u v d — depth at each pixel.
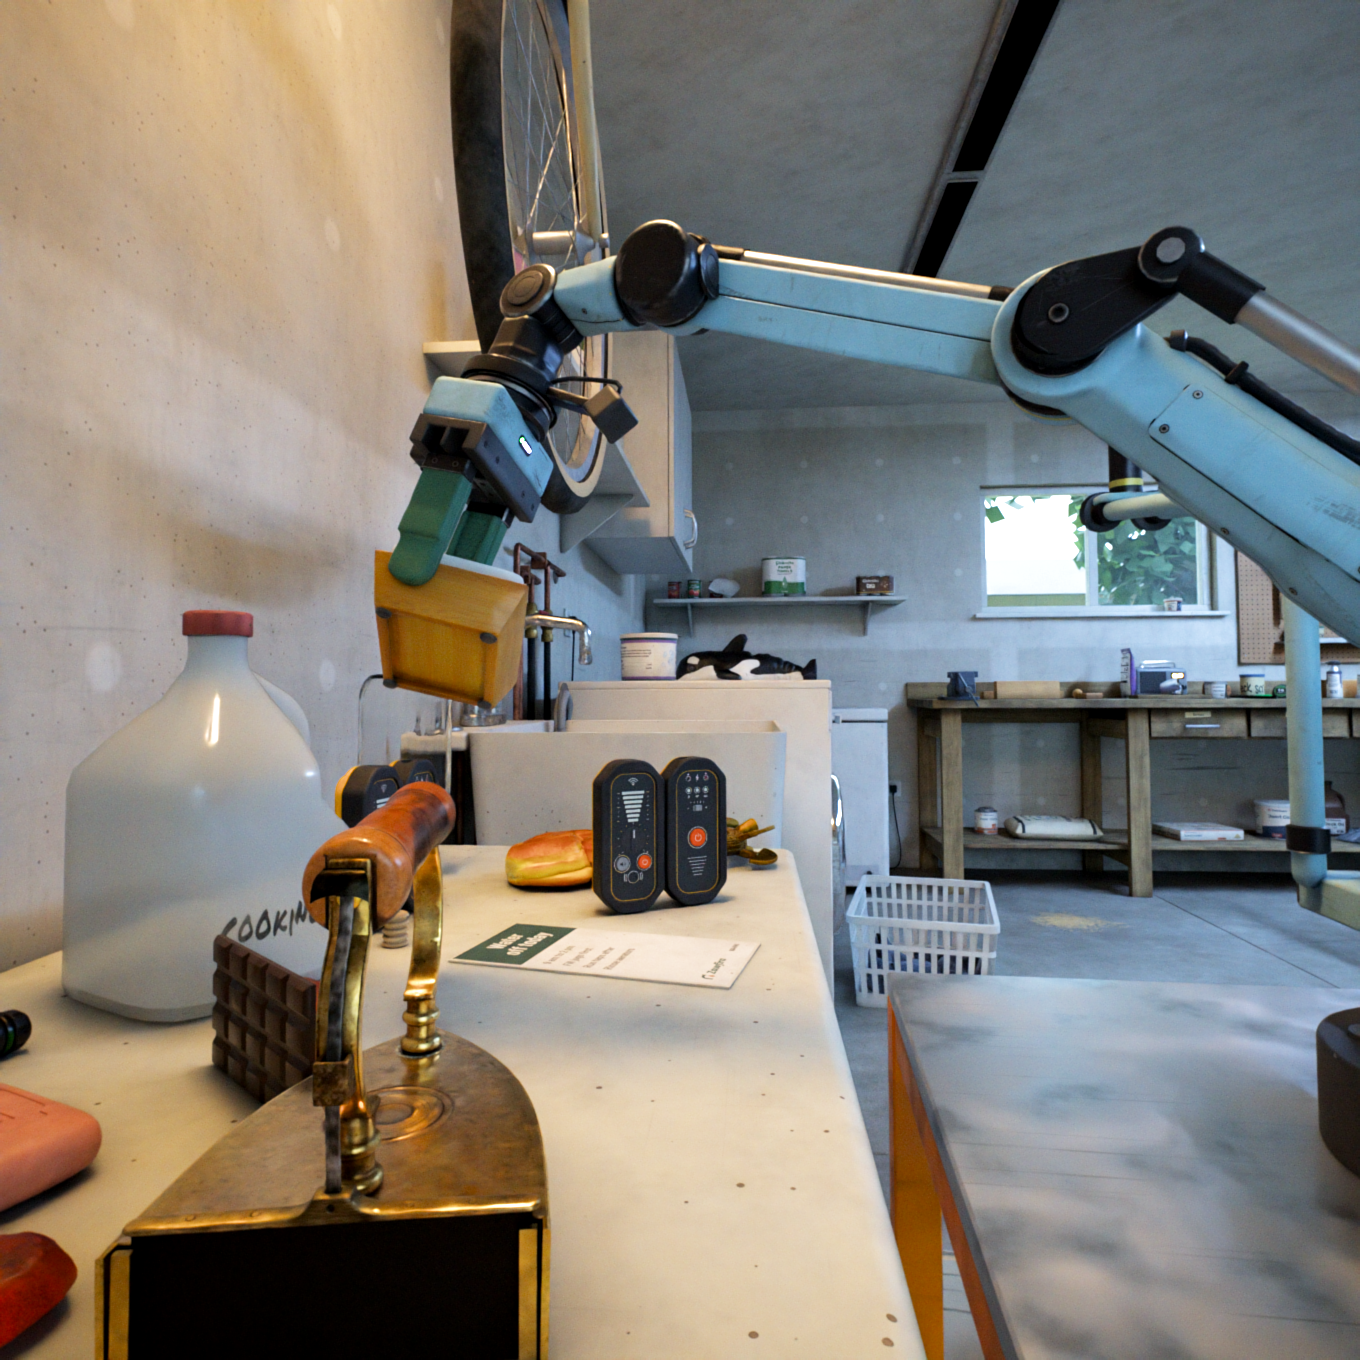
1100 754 4.474
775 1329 0.275
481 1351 0.256
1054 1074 0.460
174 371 0.861
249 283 0.992
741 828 1.044
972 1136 0.396
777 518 4.724
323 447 1.162
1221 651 4.504
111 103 0.778
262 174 1.021
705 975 0.610
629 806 0.793
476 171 0.757
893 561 4.663
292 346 1.085
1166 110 2.314
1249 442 0.391
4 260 0.665
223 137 0.945
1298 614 0.540
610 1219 0.332
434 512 0.530
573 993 0.582
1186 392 0.404
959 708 4.010
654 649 2.149
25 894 0.680
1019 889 4.079
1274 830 4.111
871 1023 2.443
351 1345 0.252
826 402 4.646
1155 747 4.513
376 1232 0.254
